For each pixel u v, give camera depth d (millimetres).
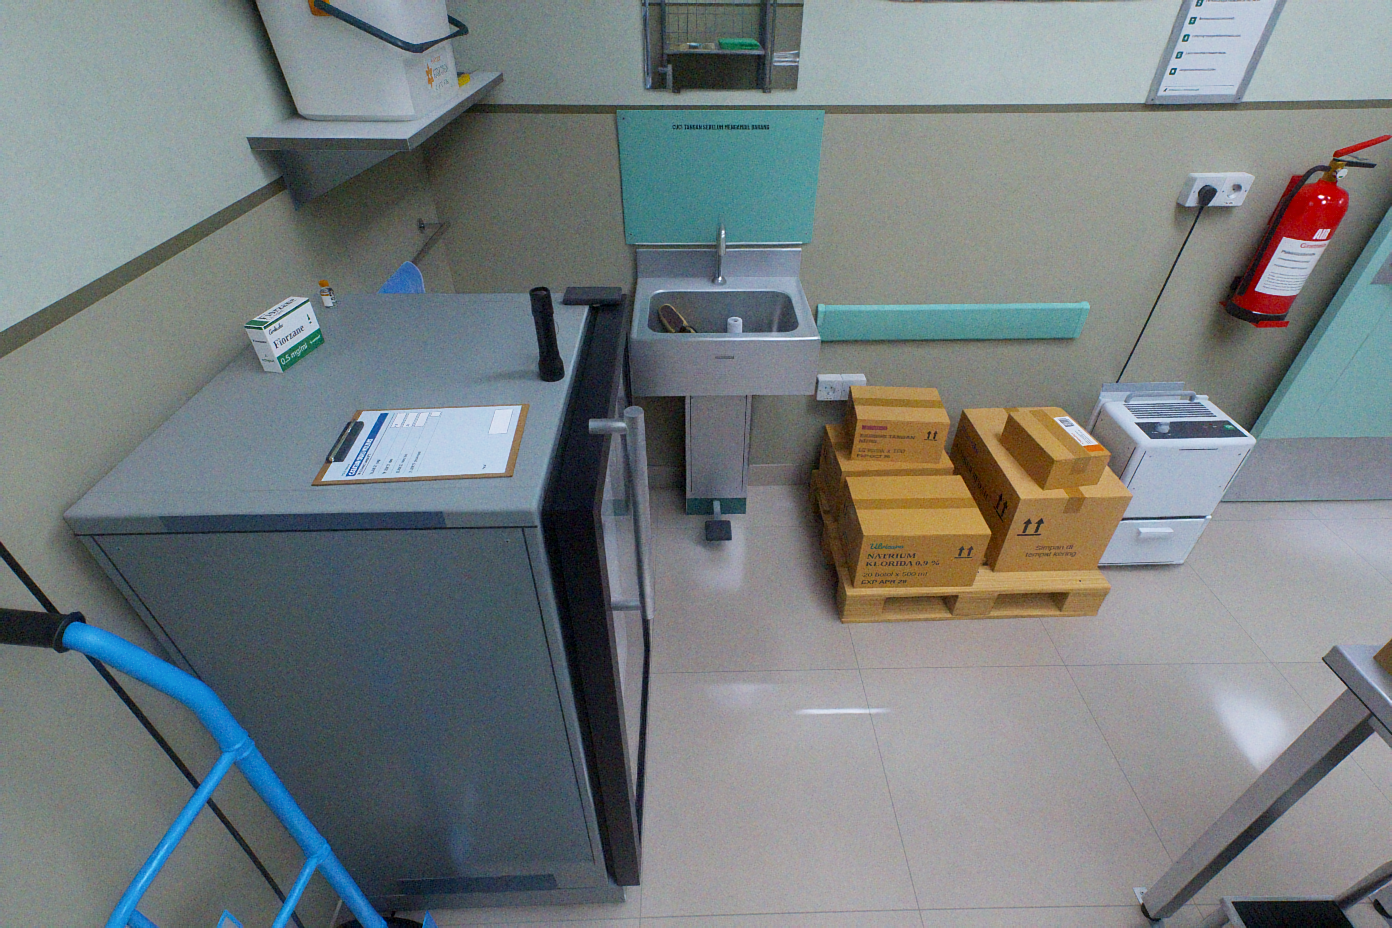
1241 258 2097
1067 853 1544
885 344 2239
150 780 900
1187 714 1826
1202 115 1847
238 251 1084
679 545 2324
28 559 740
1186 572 2242
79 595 799
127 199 875
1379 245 1940
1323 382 2212
